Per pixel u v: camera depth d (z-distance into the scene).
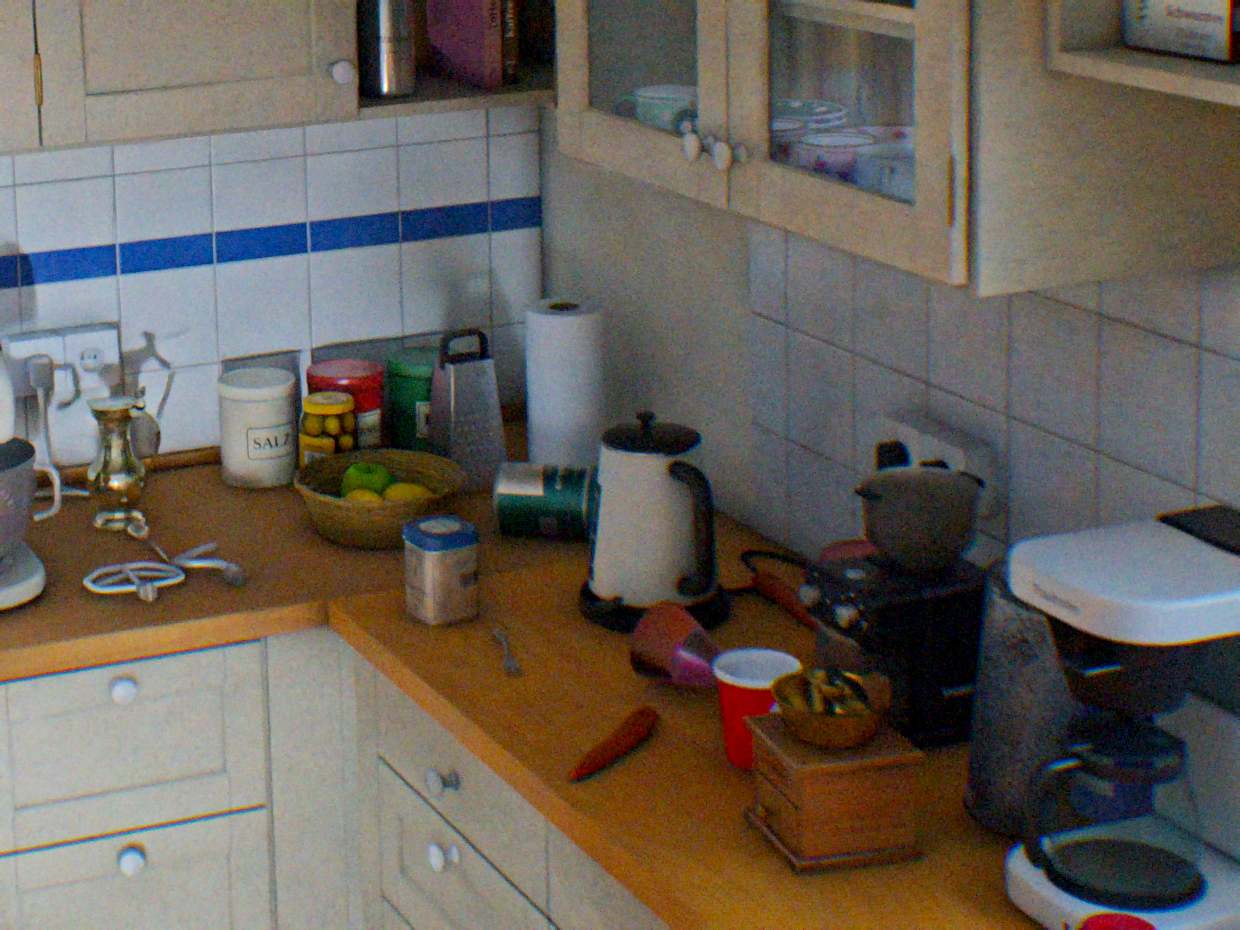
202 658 3.160
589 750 2.654
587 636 3.018
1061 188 2.360
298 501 3.568
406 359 3.733
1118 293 2.619
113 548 3.404
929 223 2.376
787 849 2.425
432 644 3.014
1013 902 2.310
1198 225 2.416
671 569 3.010
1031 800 2.236
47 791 3.125
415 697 2.932
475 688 2.877
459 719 2.815
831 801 2.401
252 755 3.200
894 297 3.004
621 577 3.028
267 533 3.438
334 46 3.401
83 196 3.658
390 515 3.325
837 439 3.149
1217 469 2.501
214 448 3.762
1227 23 2.195
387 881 3.123
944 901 2.335
